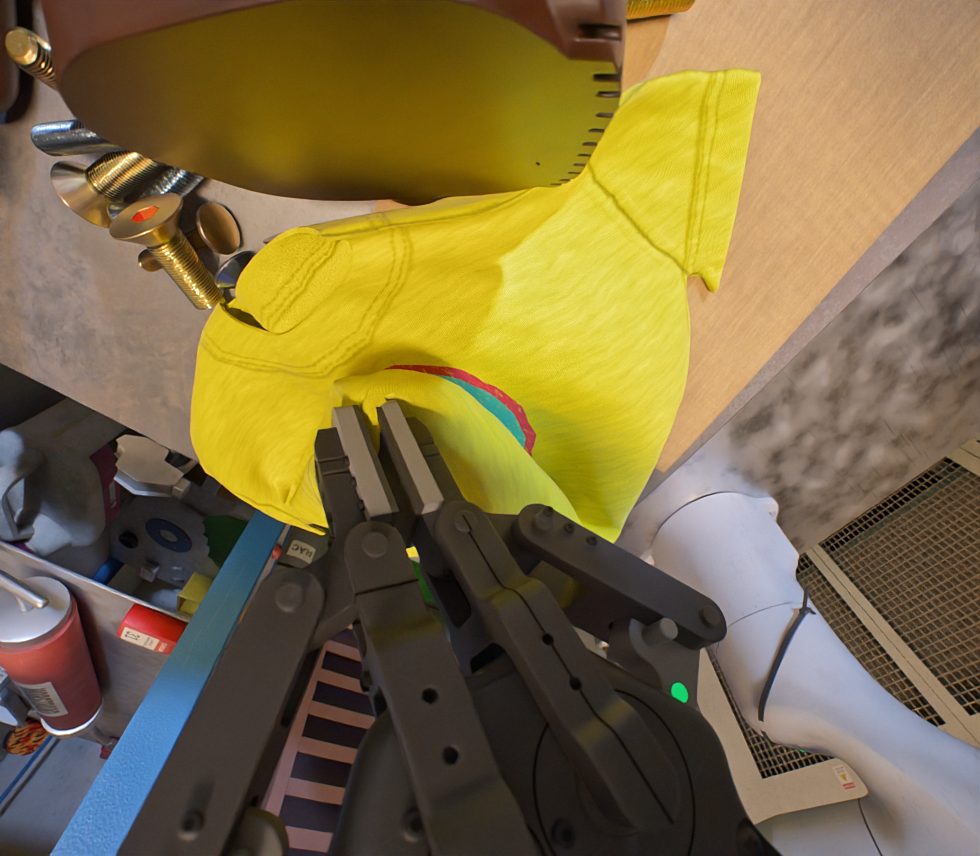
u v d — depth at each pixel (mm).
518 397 160
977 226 241
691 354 182
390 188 112
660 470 224
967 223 240
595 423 162
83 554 731
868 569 1147
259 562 297
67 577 239
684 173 134
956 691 828
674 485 402
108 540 823
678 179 135
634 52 115
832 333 299
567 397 155
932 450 371
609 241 148
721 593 340
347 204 151
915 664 888
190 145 66
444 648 59
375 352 148
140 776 163
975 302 274
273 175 91
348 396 107
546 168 90
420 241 145
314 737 1025
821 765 952
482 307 137
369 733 55
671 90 113
